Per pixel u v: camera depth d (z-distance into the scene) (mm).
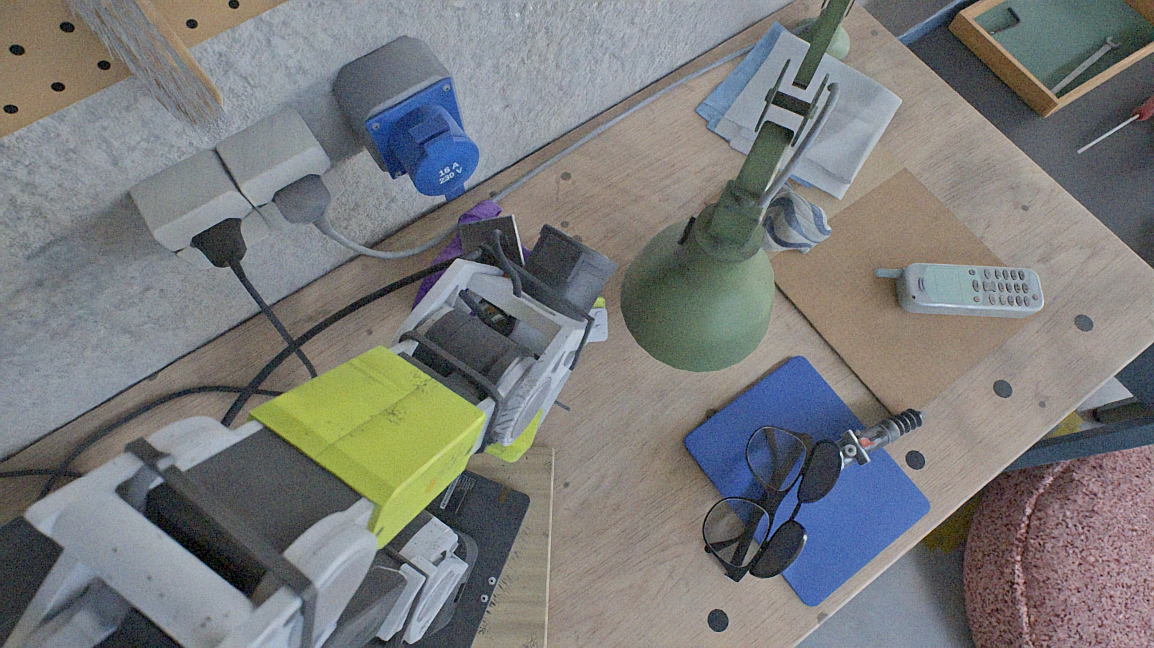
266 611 177
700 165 680
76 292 470
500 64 546
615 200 665
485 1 480
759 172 391
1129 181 773
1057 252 647
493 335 333
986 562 1276
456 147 450
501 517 534
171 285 523
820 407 588
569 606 532
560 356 333
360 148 526
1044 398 595
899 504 559
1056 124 801
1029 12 856
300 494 217
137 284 500
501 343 329
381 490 230
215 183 427
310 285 631
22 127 333
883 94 695
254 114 438
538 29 539
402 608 348
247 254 548
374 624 325
